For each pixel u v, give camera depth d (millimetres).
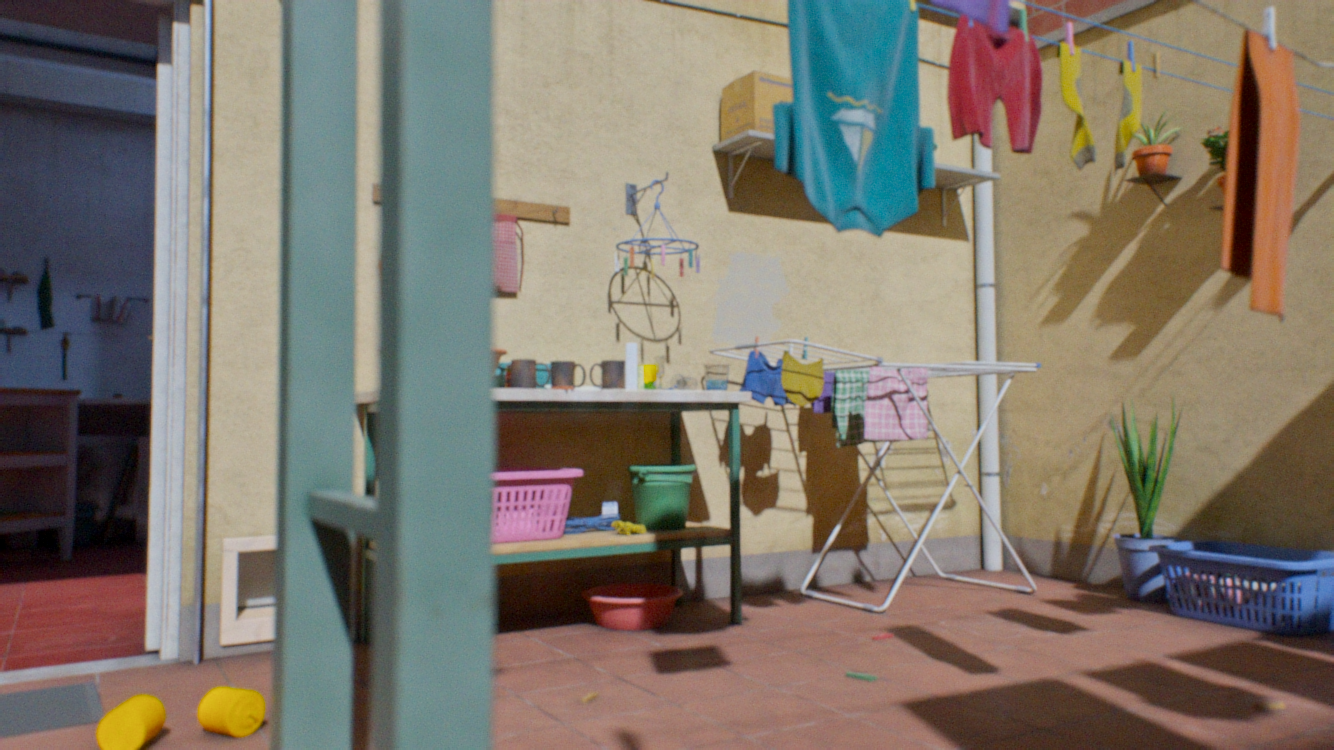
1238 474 3783
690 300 3960
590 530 3463
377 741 1033
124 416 6072
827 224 4345
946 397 4664
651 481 3447
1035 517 4559
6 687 2718
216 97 3104
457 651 1009
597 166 3775
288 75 1558
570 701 2490
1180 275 3994
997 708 2415
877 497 4414
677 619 3522
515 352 3566
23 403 5103
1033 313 4592
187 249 3086
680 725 2285
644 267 3859
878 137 2249
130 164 6560
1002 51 2439
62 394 5291
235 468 3077
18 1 4766
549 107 3685
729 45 4121
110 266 6471
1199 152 3942
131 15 4912
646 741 2172
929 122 4696
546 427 3614
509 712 2401
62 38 6111
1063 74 2550
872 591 4090
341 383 1547
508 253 3505
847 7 2177
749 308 4106
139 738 2134
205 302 2989
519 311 3582
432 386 1009
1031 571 4572
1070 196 4438
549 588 3589
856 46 2190
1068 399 4422
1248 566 3311
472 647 1017
